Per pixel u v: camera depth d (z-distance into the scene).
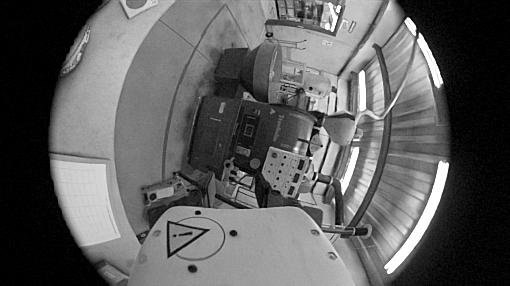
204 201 0.091
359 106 2.617
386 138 1.246
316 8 1.831
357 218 1.395
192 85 1.210
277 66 1.741
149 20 0.076
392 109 1.120
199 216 0.054
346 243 1.190
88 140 0.055
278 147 1.151
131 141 0.673
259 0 1.469
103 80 0.060
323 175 1.864
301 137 1.134
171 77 0.896
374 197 1.253
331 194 3.087
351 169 2.259
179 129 1.240
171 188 1.103
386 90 1.135
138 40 0.086
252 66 1.131
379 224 0.751
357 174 2.201
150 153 0.907
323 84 1.877
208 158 1.371
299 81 2.132
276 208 0.068
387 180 1.023
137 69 0.523
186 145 1.425
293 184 0.968
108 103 0.086
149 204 0.846
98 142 0.077
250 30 1.837
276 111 1.154
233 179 1.203
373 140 1.788
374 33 0.739
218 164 1.330
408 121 0.641
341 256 0.894
